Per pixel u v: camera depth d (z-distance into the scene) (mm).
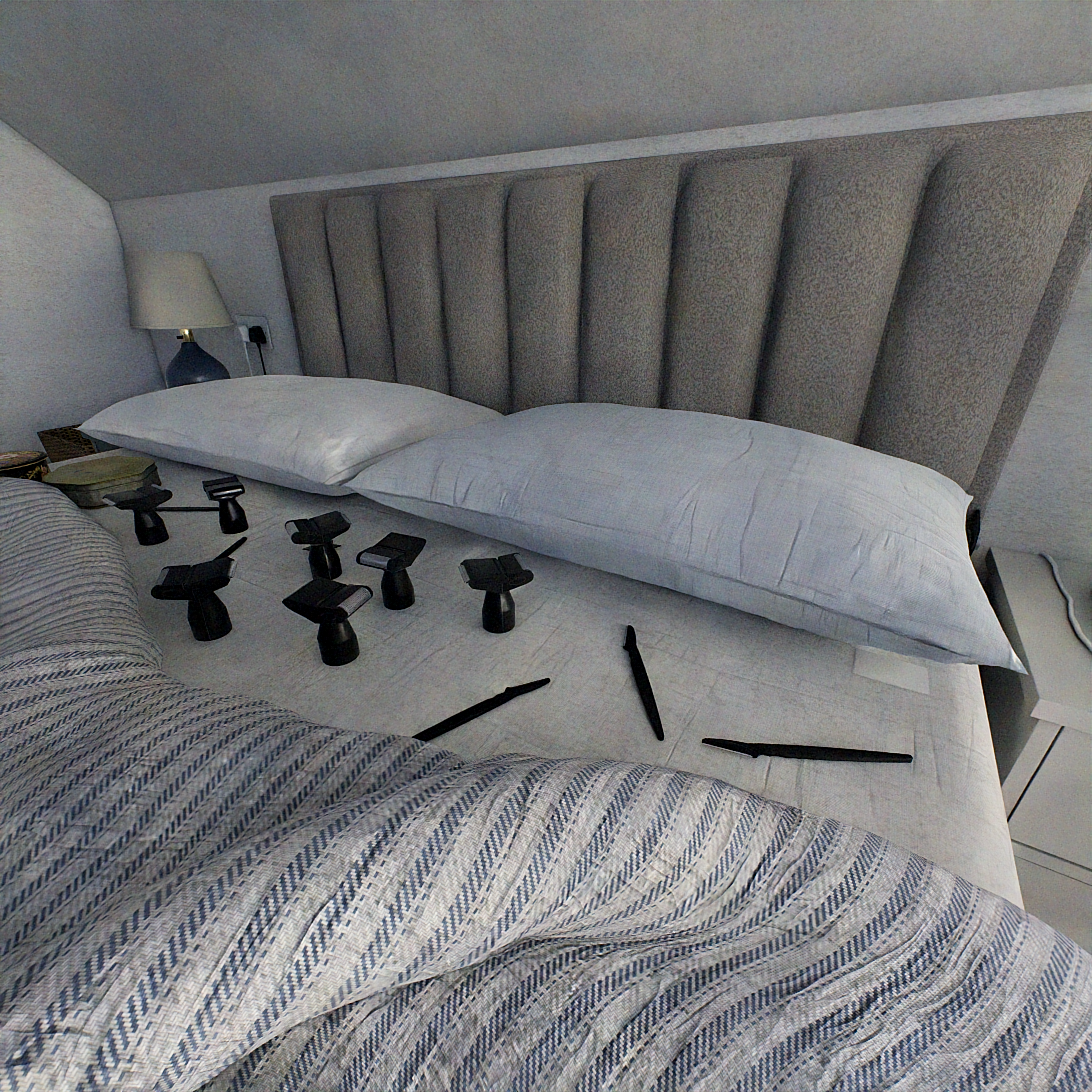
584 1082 190
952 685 477
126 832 269
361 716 441
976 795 377
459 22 818
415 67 913
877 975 212
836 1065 193
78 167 1576
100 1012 149
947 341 733
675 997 213
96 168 1548
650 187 849
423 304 1151
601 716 443
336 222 1181
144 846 265
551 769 241
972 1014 203
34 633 420
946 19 629
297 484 795
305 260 1270
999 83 668
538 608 588
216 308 1436
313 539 604
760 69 742
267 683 476
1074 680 549
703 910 229
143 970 157
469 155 1052
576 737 422
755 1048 197
